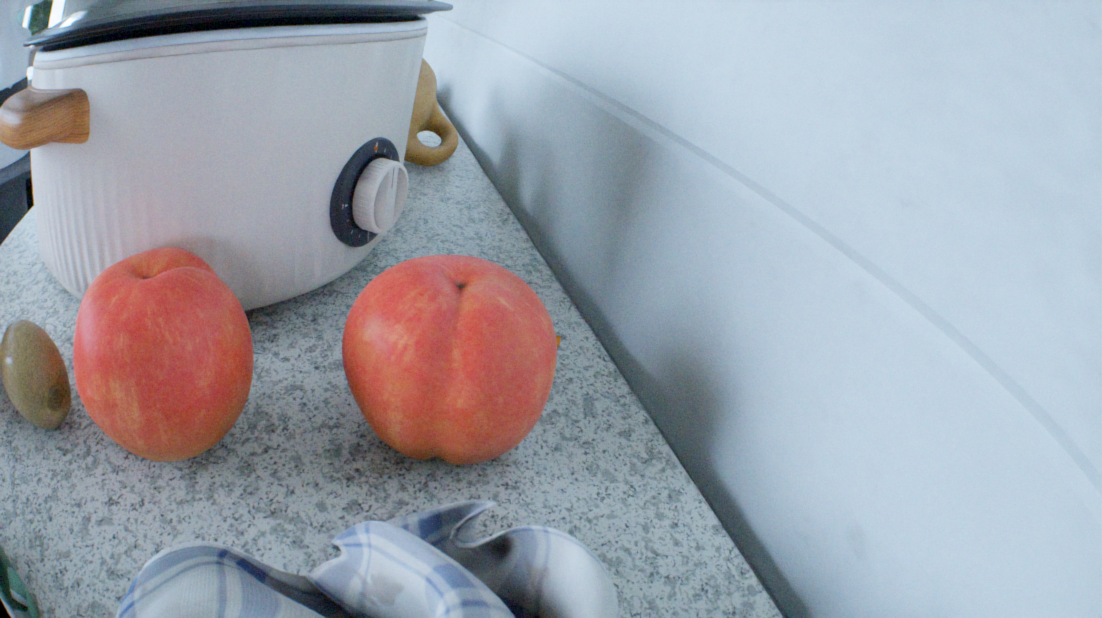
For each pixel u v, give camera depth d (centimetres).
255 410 23.6
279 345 28.0
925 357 16.8
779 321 24.0
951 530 14.8
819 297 21.8
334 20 24.2
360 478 21.9
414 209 46.7
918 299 17.2
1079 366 10.8
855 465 19.5
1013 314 13.4
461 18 83.8
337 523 19.7
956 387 15.5
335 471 21.9
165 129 20.5
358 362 20.4
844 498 19.8
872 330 19.2
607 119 38.9
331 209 28.6
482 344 20.1
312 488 20.8
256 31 20.8
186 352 16.7
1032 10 10.9
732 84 26.6
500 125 61.9
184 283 17.7
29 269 26.7
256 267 26.6
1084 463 10.1
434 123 59.5
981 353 14.6
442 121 59.7
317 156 26.4
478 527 21.2
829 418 21.0
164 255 18.9
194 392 17.0
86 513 15.2
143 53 18.2
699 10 28.6
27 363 15.4
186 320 16.9
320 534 19.0
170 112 20.2
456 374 20.0
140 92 19.1
